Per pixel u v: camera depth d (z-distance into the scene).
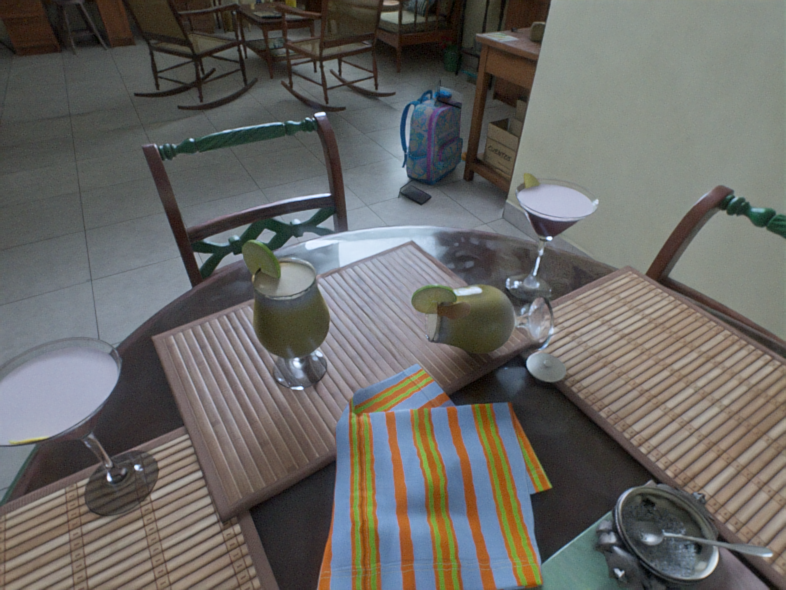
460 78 4.123
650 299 0.692
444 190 2.536
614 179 1.703
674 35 1.373
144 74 4.132
